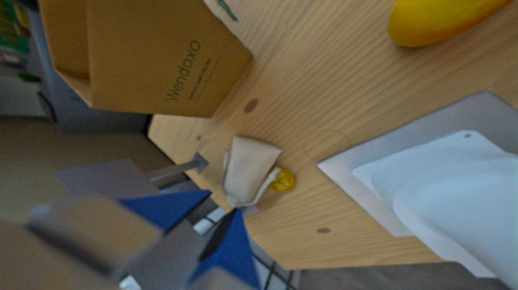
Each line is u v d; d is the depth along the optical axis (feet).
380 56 0.534
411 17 0.369
